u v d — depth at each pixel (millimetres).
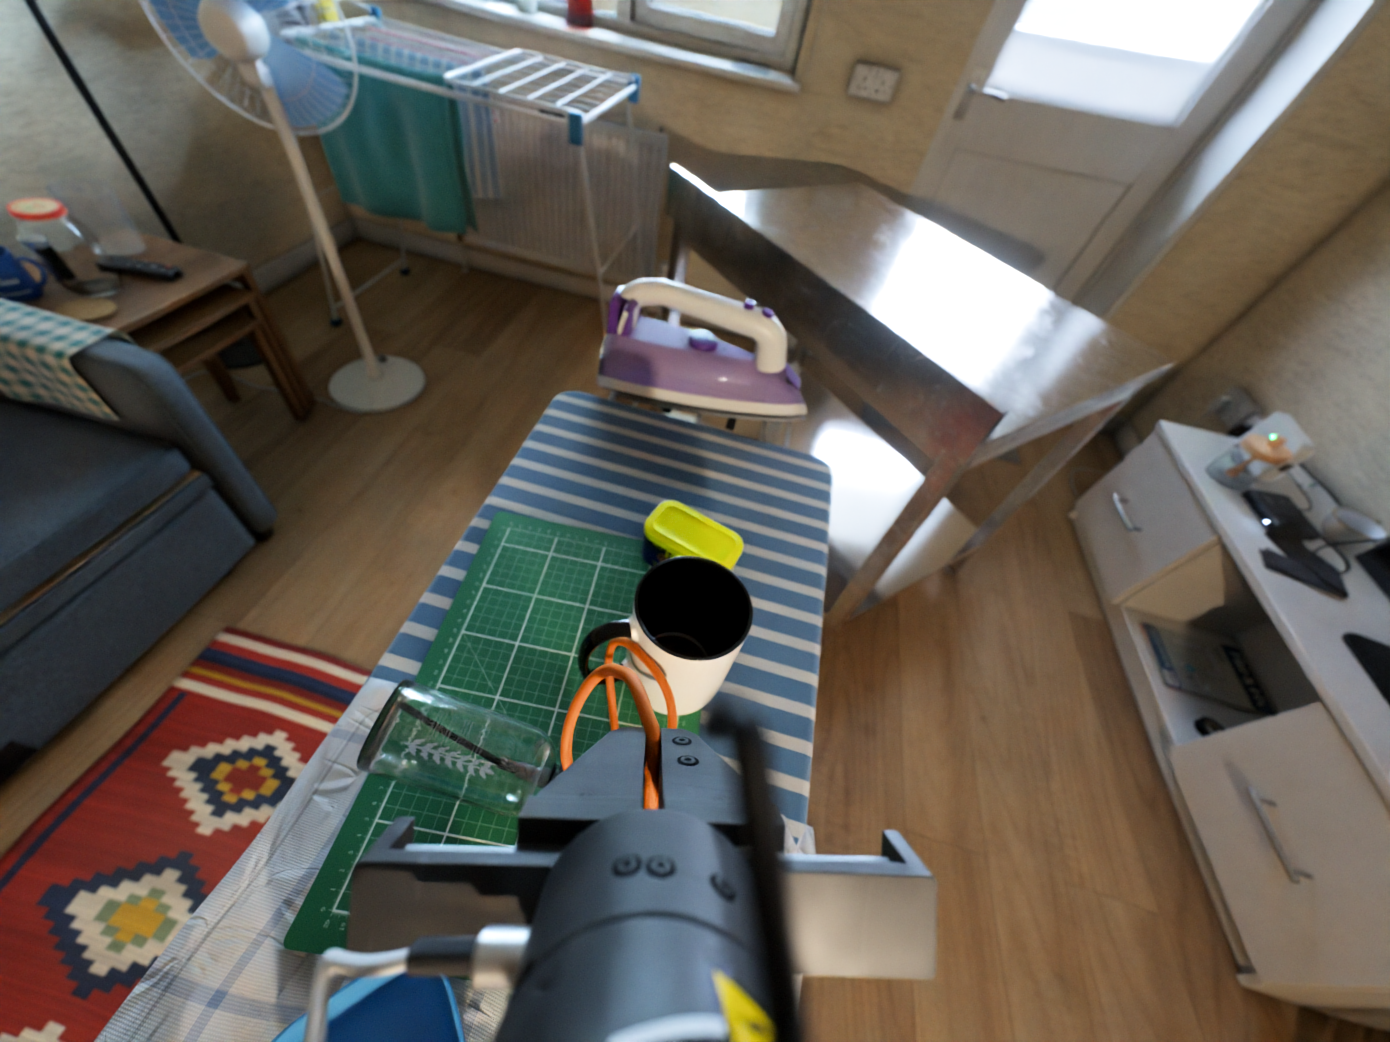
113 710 1185
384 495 1657
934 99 1759
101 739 1149
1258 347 1902
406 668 444
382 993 312
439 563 1530
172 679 1239
